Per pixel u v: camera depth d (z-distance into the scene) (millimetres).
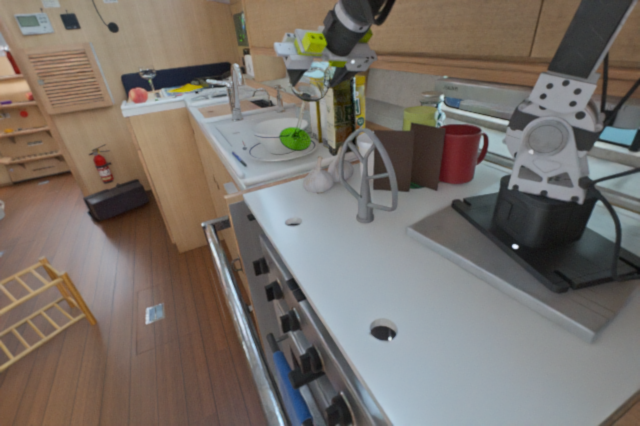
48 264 1526
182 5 2473
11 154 3313
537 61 569
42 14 2136
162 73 2549
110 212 2378
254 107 1403
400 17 808
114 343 1465
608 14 286
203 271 1863
